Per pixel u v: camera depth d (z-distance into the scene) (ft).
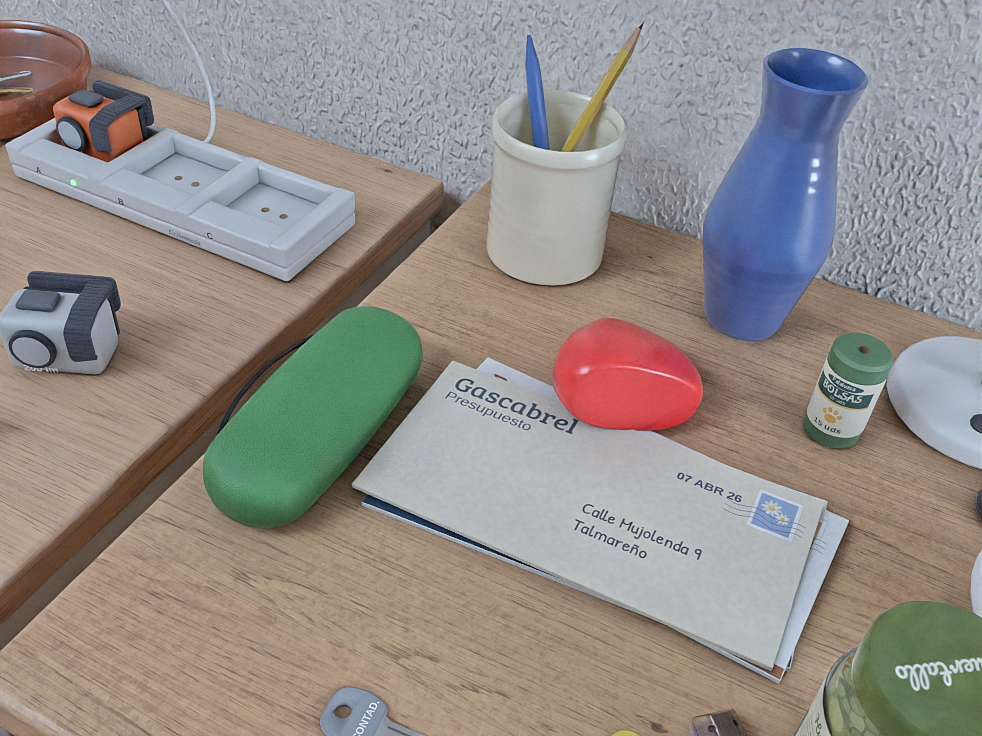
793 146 1.737
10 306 1.871
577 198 1.975
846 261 2.213
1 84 2.745
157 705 1.357
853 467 1.777
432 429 1.745
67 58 2.814
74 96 2.377
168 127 2.671
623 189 2.379
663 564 1.553
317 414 1.622
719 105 2.140
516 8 2.232
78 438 1.805
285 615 1.477
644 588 1.517
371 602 1.503
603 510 1.629
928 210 2.057
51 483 1.723
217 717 1.349
